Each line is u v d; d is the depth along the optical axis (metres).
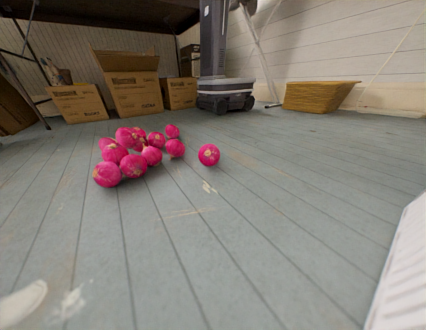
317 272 0.205
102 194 0.369
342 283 0.193
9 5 0.937
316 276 0.201
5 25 1.027
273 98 1.327
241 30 1.634
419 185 0.350
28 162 0.544
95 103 1.043
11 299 0.192
